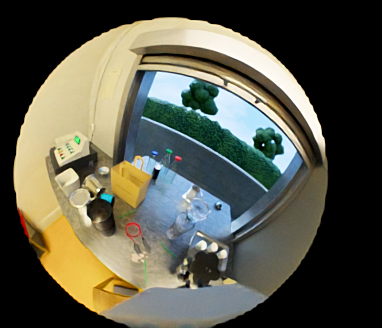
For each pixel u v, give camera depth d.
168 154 2.150
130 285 0.560
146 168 0.904
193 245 0.485
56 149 0.431
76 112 0.578
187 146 1.902
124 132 0.638
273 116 0.208
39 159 0.370
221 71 0.227
